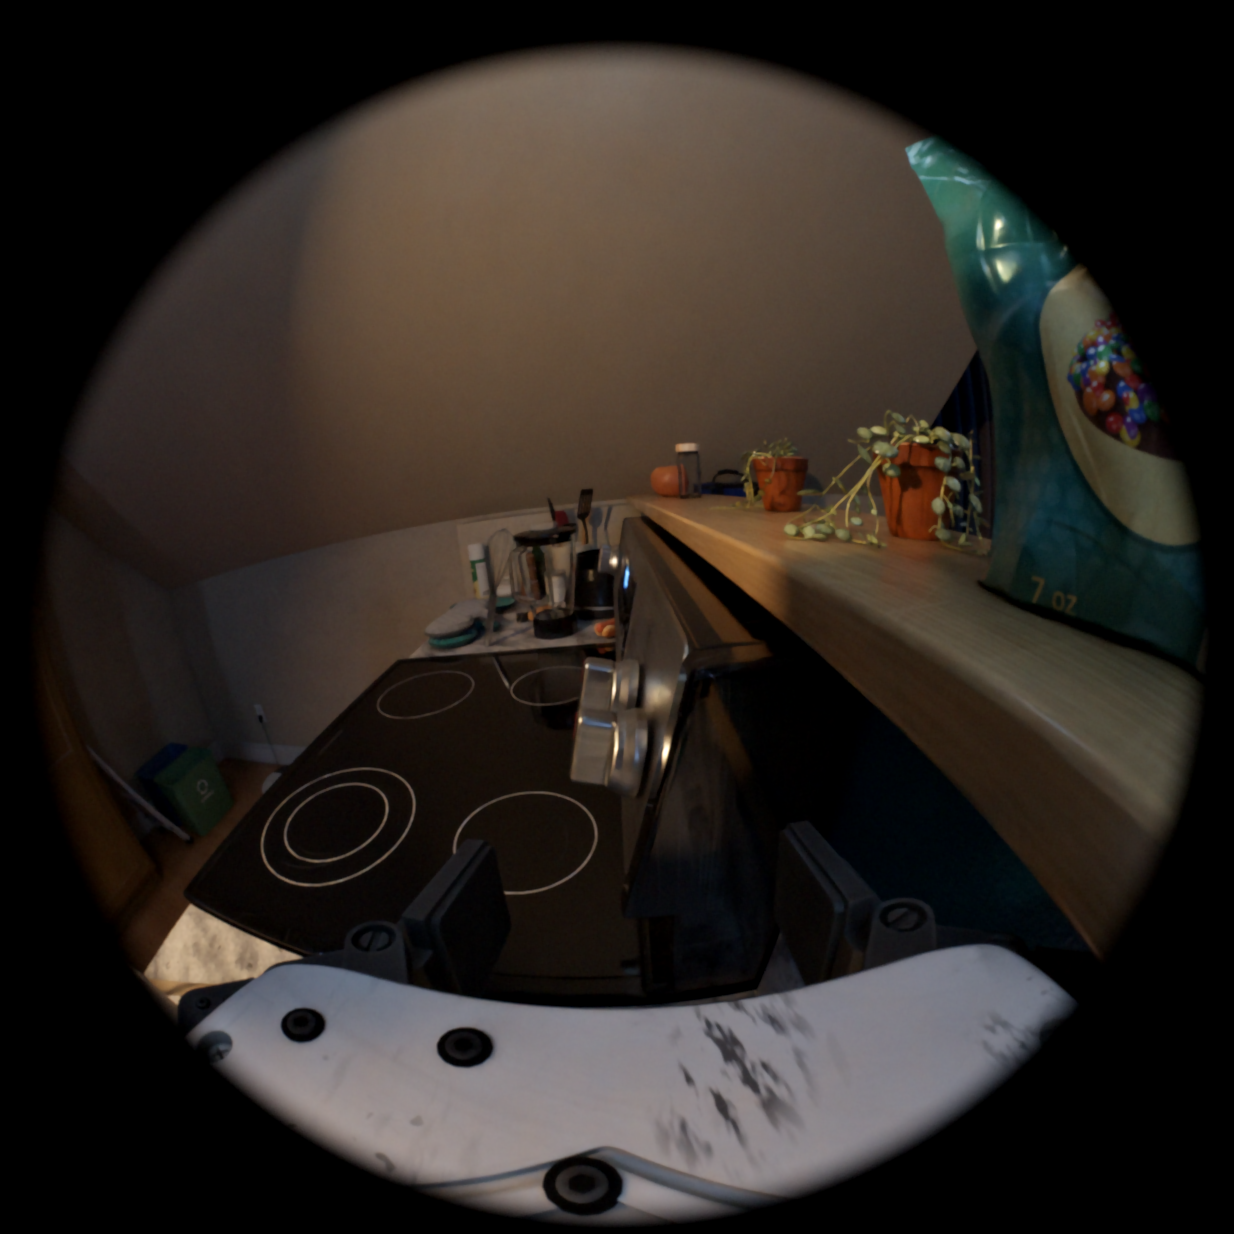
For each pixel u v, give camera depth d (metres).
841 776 0.179
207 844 1.242
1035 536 0.069
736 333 0.906
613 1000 0.233
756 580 0.178
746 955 0.214
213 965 0.180
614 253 0.687
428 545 1.624
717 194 0.533
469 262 0.659
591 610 1.117
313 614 1.704
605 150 0.436
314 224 0.431
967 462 1.367
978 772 0.052
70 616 0.814
